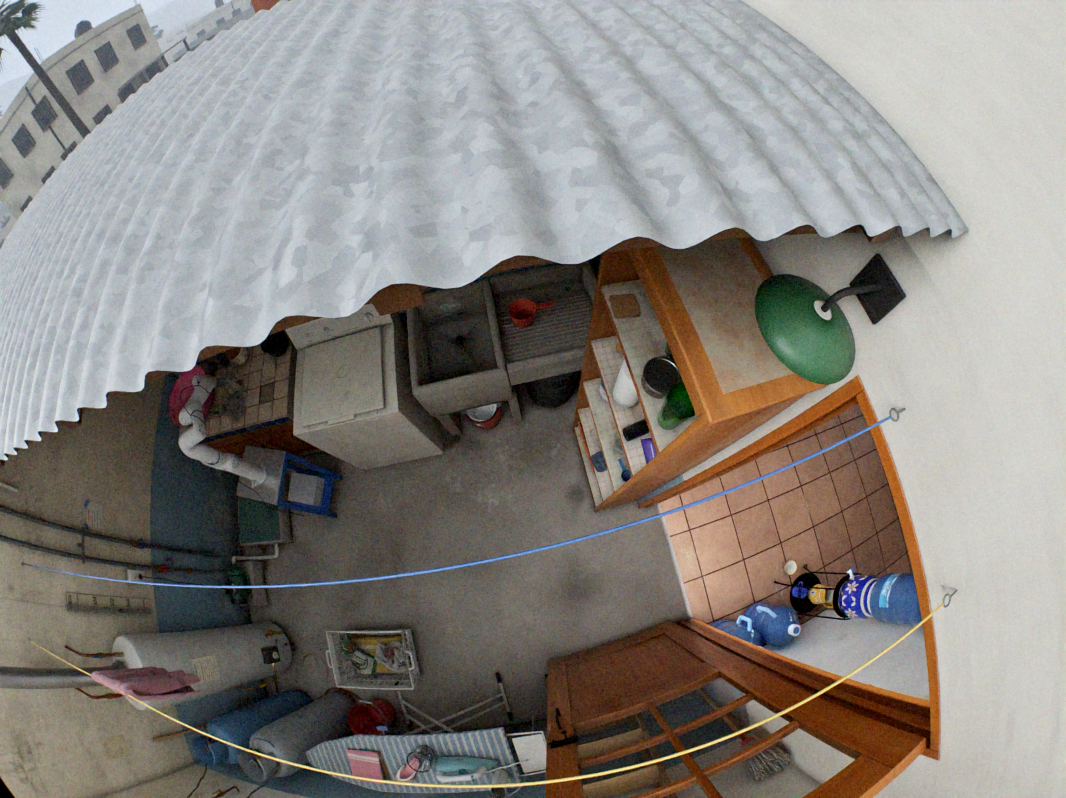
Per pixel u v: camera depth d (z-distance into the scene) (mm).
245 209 231
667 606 2170
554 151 269
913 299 428
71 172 340
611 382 1443
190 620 1330
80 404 161
